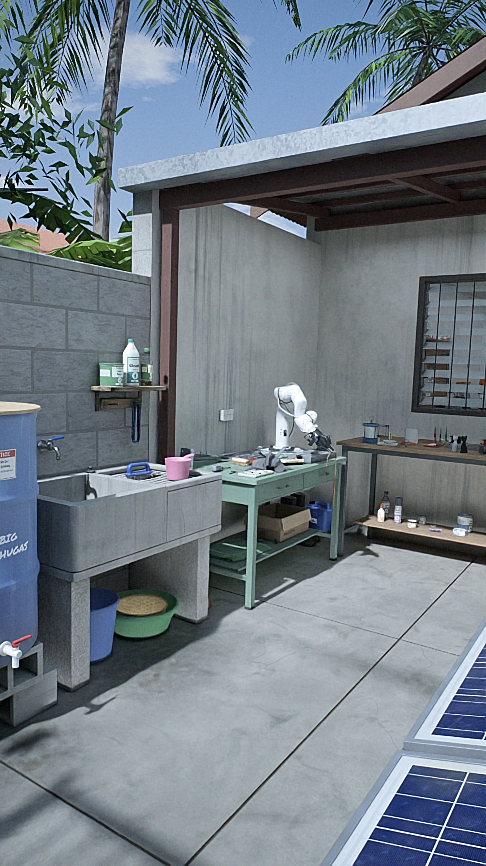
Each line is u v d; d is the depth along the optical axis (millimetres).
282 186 2959
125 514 2598
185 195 3287
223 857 1679
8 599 2079
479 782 665
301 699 2501
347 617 3349
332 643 3024
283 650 2932
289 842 1740
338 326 5051
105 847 1700
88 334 3050
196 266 3719
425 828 606
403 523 4661
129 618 2914
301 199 4763
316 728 2311
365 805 660
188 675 2666
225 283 3987
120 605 3160
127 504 2603
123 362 3197
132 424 3320
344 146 2598
